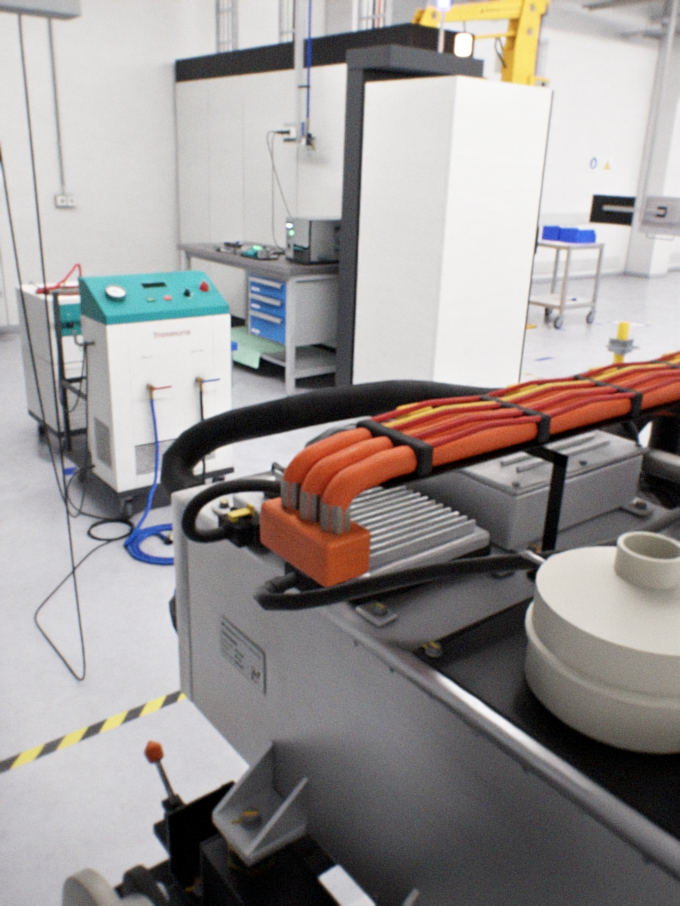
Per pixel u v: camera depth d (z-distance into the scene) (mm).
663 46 11602
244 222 6819
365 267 4904
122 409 3364
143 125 7337
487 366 4876
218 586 846
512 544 787
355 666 664
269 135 6289
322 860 963
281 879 776
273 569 745
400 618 667
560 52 10413
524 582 733
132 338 3296
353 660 664
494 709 556
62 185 7033
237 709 867
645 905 465
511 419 669
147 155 7444
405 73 4758
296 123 5649
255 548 778
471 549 750
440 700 582
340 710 696
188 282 3552
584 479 834
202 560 865
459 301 4552
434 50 5072
